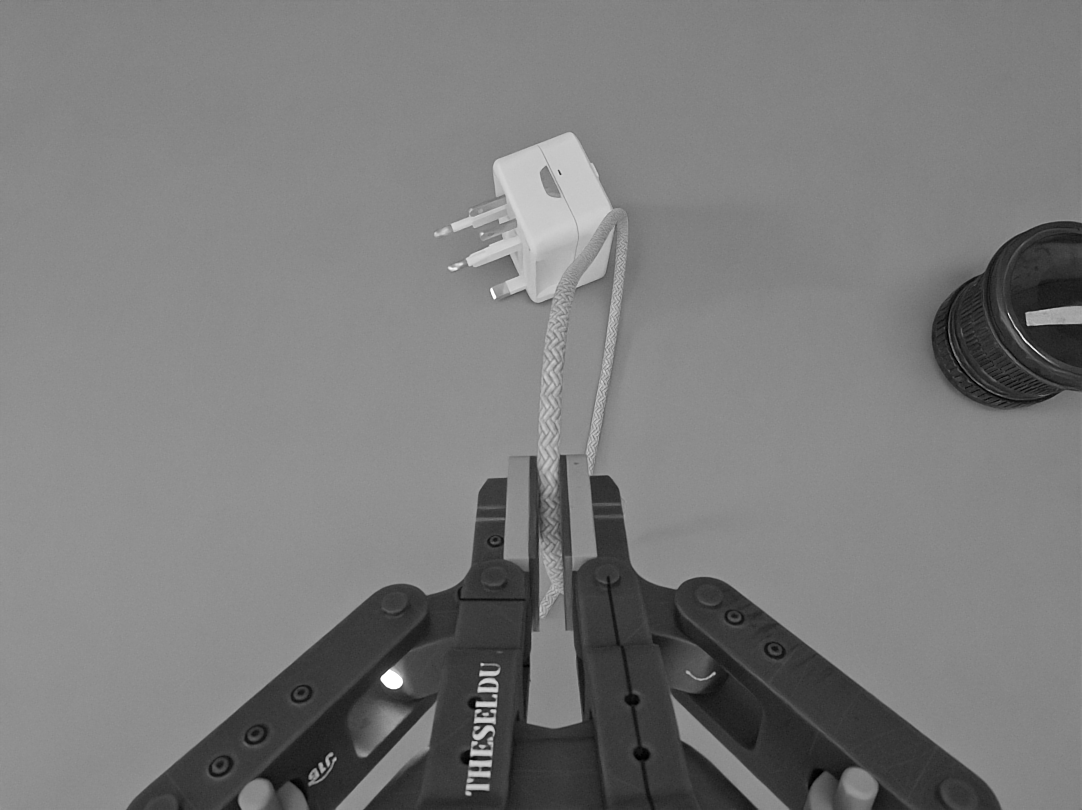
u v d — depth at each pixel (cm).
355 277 39.3
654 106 41.5
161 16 43.5
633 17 43.0
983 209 39.8
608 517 16.3
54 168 41.1
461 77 42.2
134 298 39.1
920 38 42.5
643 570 35.4
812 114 41.3
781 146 40.8
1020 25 42.6
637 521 36.0
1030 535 35.6
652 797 9.8
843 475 36.4
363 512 36.3
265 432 37.3
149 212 40.4
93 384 38.0
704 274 39.0
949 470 36.4
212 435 37.3
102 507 36.5
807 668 12.1
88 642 34.9
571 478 16.8
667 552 35.6
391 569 35.6
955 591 35.0
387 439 37.1
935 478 36.3
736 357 37.9
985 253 39.2
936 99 41.5
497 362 38.0
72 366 38.3
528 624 14.5
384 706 14.0
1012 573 35.1
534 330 38.4
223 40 43.0
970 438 36.7
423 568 35.6
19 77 42.7
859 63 42.1
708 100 41.6
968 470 36.4
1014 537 35.5
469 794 9.9
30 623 35.1
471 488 36.5
